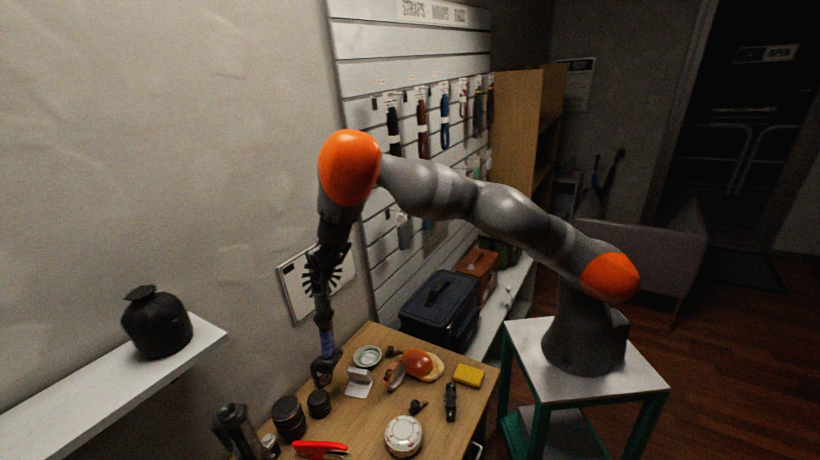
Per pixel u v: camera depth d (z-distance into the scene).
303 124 0.900
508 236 0.785
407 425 0.878
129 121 0.585
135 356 0.603
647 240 2.003
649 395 1.064
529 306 2.375
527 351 1.226
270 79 0.795
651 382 1.074
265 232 0.863
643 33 2.666
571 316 1.088
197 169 0.694
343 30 0.924
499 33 1.967
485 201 0.818
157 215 0.649
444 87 1.339
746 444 1.560
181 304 0.607
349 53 0.959
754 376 1.866
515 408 1.809
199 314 0.756
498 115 2.022
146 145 0.612
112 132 0.568
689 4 2.468
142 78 0.589
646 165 3.044
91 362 0.604
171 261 0.685
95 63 0.535
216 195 0.738
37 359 0.542
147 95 0.600
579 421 1.465
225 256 0.783
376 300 1.330
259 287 0.879
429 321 1.299
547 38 2.940
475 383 1.017
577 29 2.868
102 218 0.579
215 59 0.684
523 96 1.905
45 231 0.523
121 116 0.574
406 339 1.231
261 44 0.760
